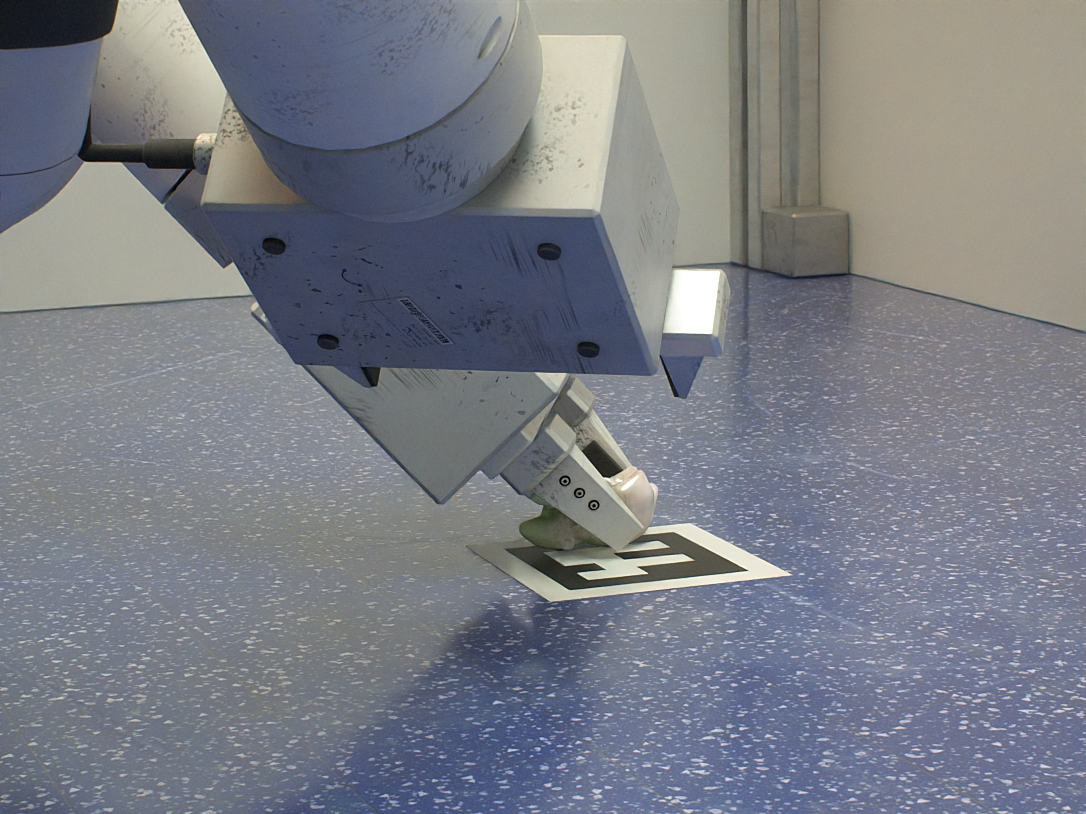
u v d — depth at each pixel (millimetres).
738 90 1571
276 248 700
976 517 923
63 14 518
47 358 1296
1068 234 1325
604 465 899
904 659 750
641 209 712
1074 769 650
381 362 753
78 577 861
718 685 728
